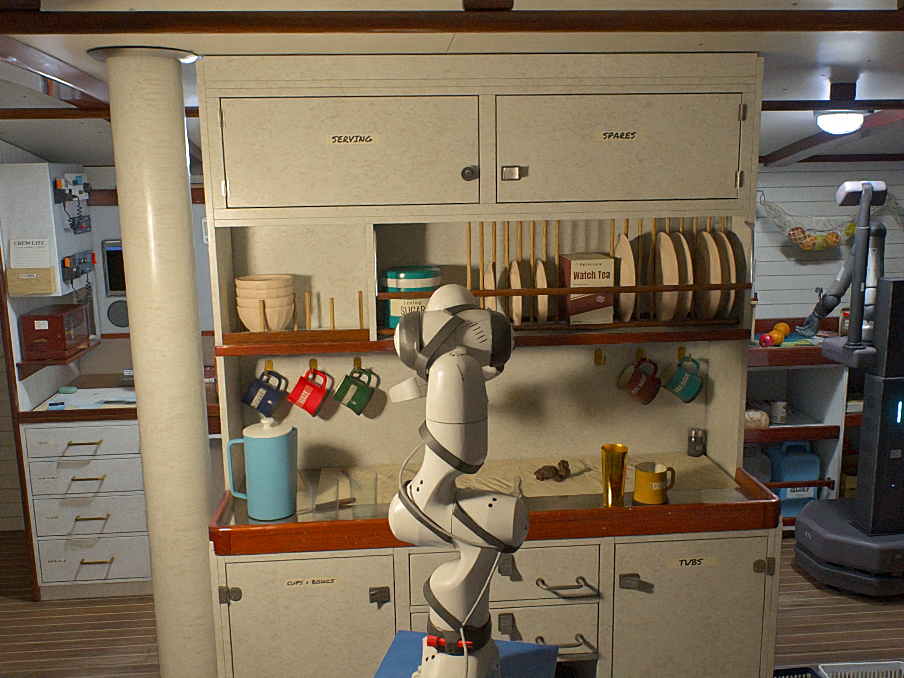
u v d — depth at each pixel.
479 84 2.116
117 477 3.532
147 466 2.169
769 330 4.443
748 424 4.025
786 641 3.220
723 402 2.442
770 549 2.148
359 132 2.115
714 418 2.512
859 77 2.614
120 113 1.994
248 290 2.225
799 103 2.705
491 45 2.007
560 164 2.170
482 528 1.499
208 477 2.233
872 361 3.421
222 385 2.209
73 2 1.470
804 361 3.892
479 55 2.103
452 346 1.532
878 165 4.337
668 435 2.582
